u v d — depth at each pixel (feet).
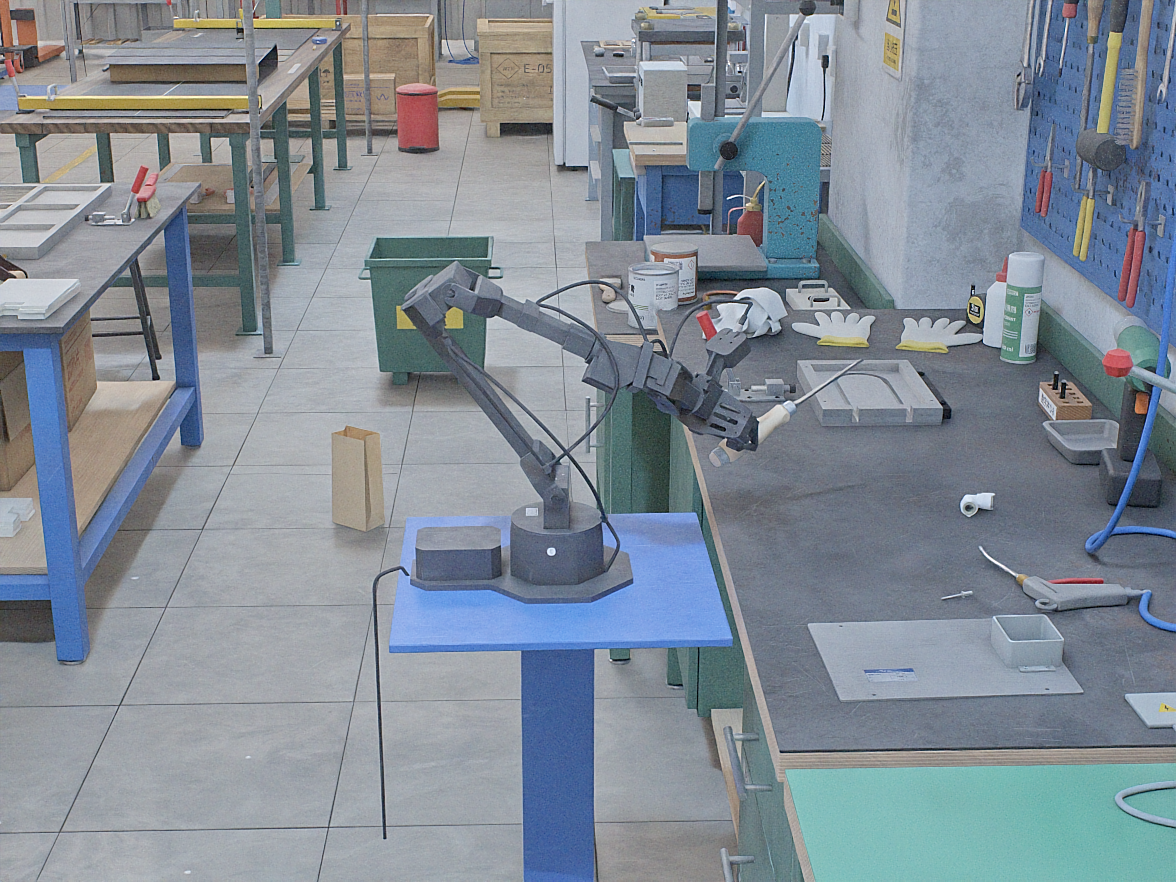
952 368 10.353
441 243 19.684
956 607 7.113
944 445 9.028
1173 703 6.283
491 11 47.710
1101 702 6.330
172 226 16.422
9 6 48.897
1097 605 7.110
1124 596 7.115
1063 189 10.454
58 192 15.854
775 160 13.159
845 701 6.327
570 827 7.947
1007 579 7.386
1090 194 9.542
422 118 33.353
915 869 5.295
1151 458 8.342
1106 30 9.651
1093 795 5.711
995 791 5.733
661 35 21.126
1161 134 8.823
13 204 15.078
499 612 7.295
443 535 7.638
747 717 7.681
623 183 21.495
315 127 27.933
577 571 7.475
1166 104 8.759
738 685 10.657
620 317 12.192
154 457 15.133
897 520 8.025
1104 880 5.243
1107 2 9.629
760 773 7.254
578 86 31.160
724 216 18.762
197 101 20.754
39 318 11.848
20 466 14.294
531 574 7.499
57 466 12.141
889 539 7.806
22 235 14.123
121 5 49.002
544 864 8.005
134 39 48.362
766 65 18.702
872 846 5.416
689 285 12.506
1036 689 6.405
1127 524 7.988
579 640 7.042
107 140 23.990
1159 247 8.865
